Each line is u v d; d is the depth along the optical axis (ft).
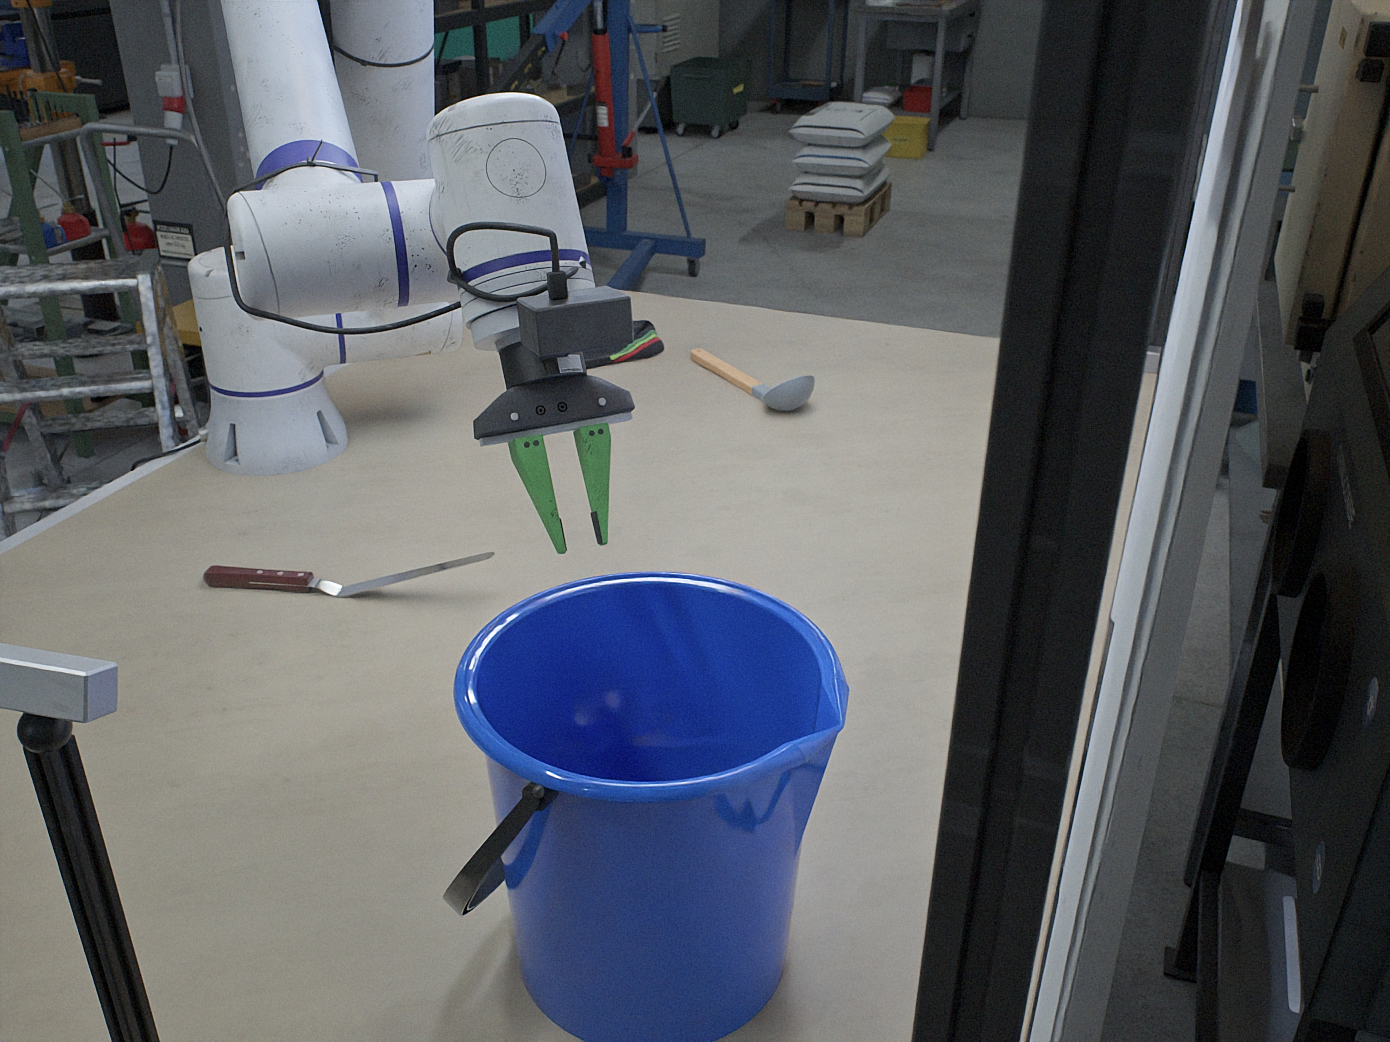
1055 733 1.346
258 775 3.910
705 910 2.783
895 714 4.212
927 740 4.088
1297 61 1.229
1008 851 1.442
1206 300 1.147
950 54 29.622
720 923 2.827
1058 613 1.283
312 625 4.677
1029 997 3.164
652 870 2.687
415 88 4.940
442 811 3.768
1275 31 1.007
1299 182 6.738
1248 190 1.056
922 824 3.731
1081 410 1.185
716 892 2.768
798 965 3.251
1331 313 6.065
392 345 5.840
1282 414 6.621
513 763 2.598
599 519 3.064
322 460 5.918
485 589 4.916
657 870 2.688
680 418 6.439
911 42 27.749
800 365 7.130
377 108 4.943
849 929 3.362
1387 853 3.081
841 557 5.162
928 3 25.564
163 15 13.130
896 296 17.546
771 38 29.323
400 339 5.825
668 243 18.037
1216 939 6.099
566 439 6.196
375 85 4.864
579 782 2.537
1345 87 5.555
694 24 28.439
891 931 3.356
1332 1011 3.340
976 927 1.543
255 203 3.145
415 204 3.245
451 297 3.390
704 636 3.303
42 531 5.315
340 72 4.902
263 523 5.392
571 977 2.933
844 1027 3.079
